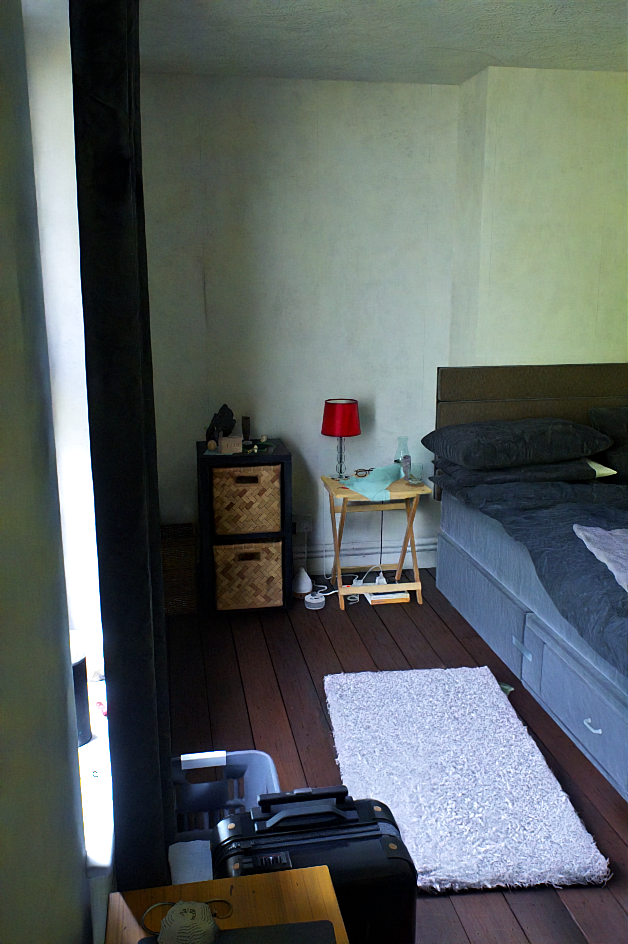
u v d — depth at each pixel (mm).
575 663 2624
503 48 3310
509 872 2112
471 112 3803
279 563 3812
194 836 2305
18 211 1039
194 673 3290
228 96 3769
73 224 2123
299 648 3510
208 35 3124
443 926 2004
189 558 3799
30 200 1141
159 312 3932
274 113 3821
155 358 3977
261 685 3192
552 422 3627
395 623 3761
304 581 4030
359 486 3848
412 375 4231
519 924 2015
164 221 3842
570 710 2670
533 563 2761
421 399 4269
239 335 4025
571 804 2408
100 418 1171
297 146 3873
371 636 3625
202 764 2286
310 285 4032
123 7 1065
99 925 1609
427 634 3644
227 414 3879
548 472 3477
